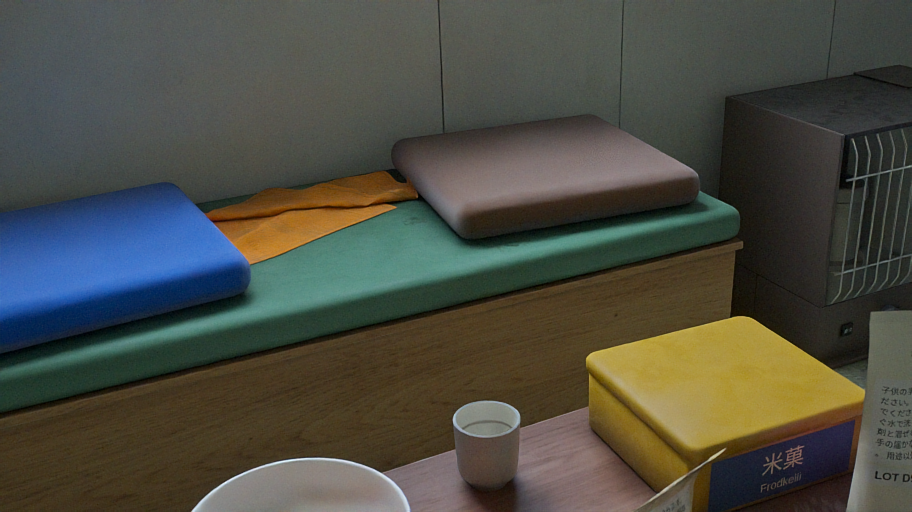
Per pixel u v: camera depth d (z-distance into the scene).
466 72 1.838
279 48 1.678
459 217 1.456
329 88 1.739
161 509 1.332
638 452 1.034
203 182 1.704
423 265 1.407
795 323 1.951
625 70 1.982
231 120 1.687
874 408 0.889
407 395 1.435
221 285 1.302
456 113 1.859
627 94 2.004
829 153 1.781
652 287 1.559
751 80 2.124
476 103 1.869
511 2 1.827
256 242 1.480
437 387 1.452
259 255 1.456
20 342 1.203
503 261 1.417
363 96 1.771
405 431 1.456
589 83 1.958
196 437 1.317
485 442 0.994
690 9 1.997
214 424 1.321
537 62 1.893
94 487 1.280
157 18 1.580
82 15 1.533
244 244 1.473
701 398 1.013
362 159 1.812
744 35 2.075
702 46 2.040
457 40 1.809
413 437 1.466
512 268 1.419
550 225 1.504
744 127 1.972
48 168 1.590
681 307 1.599
